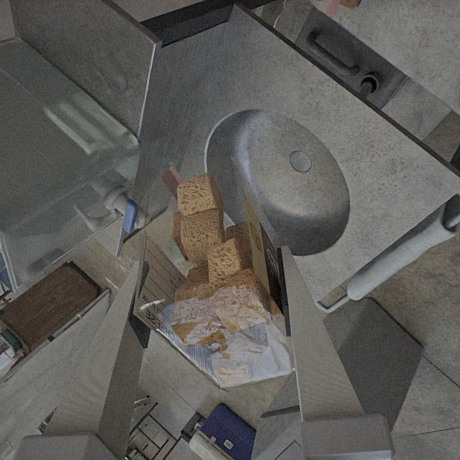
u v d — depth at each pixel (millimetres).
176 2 963
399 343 1726
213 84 593
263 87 545
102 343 146
